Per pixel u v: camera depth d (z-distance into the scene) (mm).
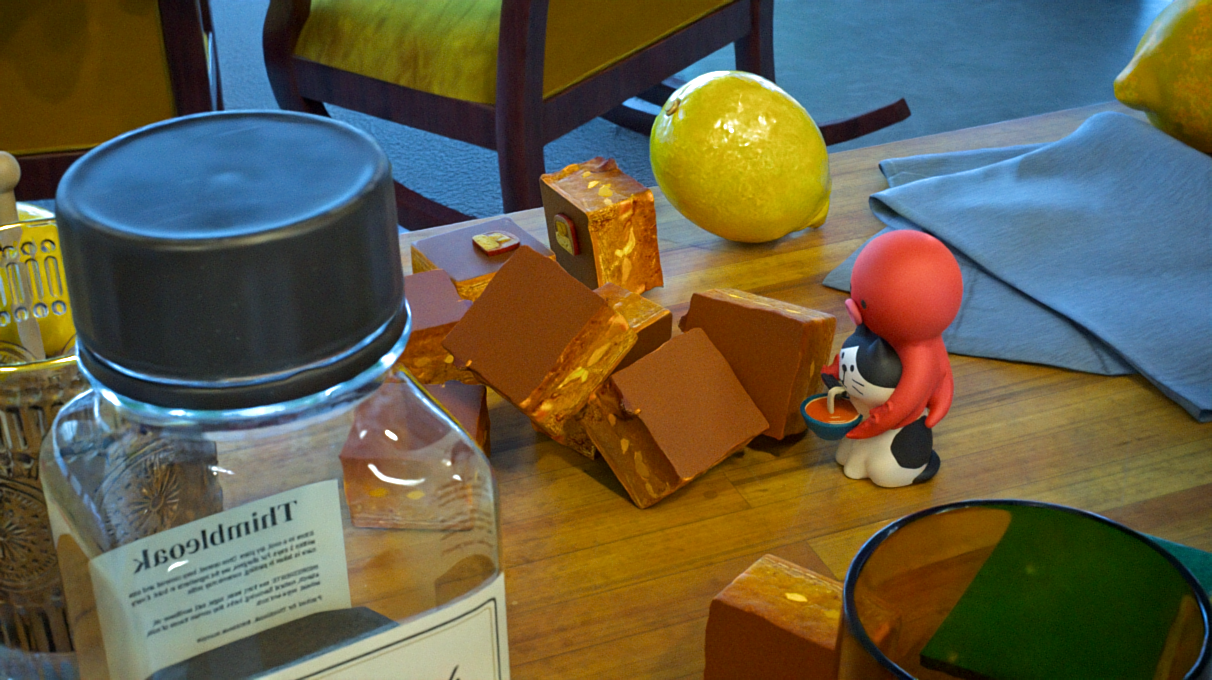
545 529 561
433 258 662
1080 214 717
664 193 707
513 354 551
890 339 554
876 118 3120
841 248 719
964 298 672
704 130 682
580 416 571
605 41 2835
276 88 3003
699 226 712
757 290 691
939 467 581
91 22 2517
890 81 3680
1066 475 580
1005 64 3744
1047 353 638
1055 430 602
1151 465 583
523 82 2669
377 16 2861
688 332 576
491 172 3320
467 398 573
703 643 513
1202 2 758
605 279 675
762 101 687
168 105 2622
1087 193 734
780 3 4092
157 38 2551
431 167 3345
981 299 671
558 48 2731
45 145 2630
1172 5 772
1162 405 614
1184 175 726
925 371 552
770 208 692
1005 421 608
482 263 658
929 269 542
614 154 3376
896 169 766
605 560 547
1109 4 4034
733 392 573
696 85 696
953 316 550
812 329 583
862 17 4002
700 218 701
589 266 675
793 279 698
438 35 2795
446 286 637
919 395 553
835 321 598
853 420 567
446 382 581
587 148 3402
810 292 688
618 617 524
